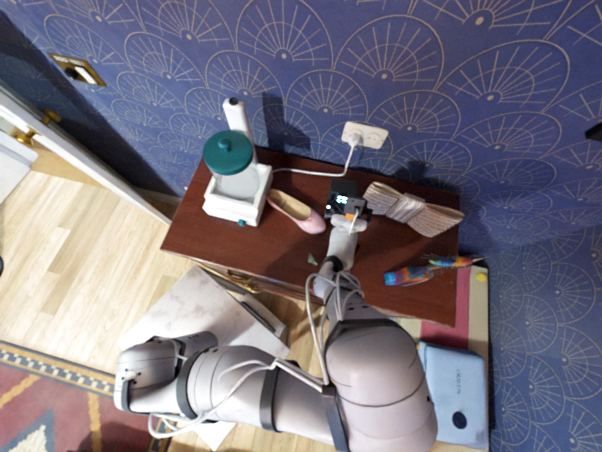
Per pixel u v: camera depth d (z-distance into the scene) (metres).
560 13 0.396
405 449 0.185
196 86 0.738
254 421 0.254
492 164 0.728
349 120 0.711
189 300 0.730
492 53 0.470
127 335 0.695
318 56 0.560
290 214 0.815
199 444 1.411
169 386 0.339
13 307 1.637
